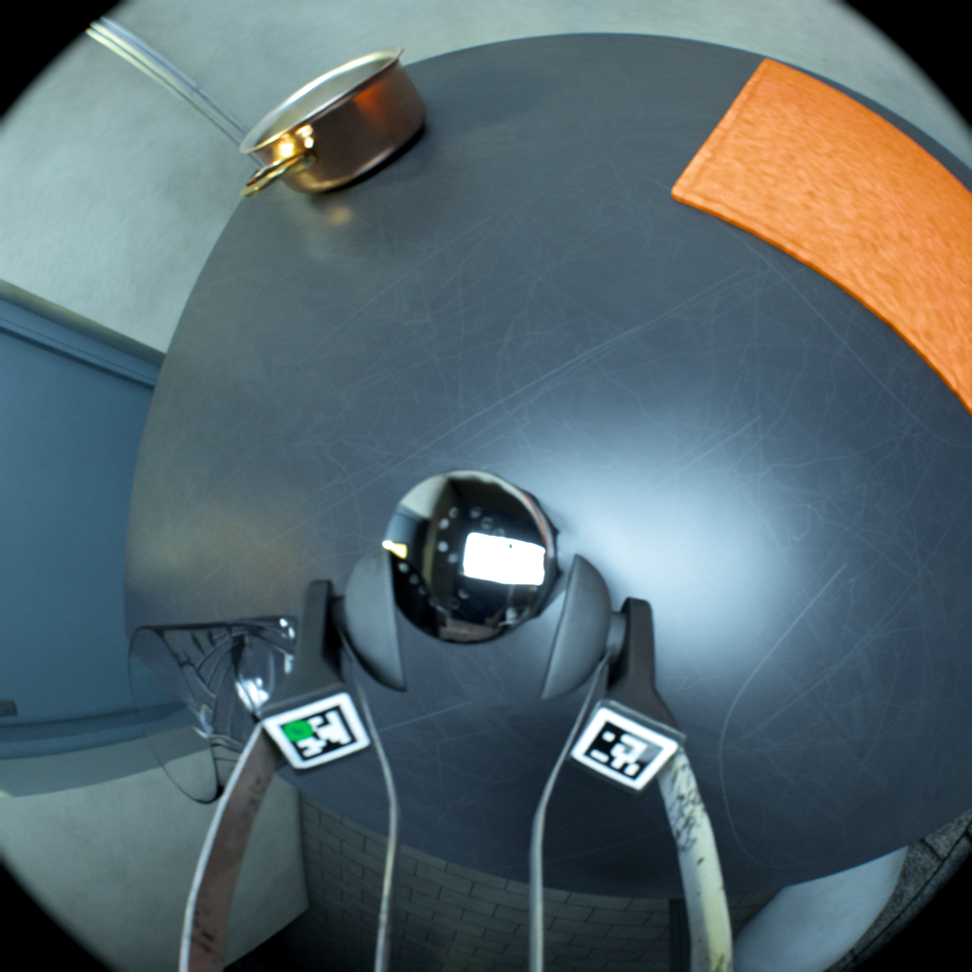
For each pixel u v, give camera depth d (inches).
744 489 5.41
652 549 5.78
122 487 24.93
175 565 9.69
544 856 5.27
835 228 4.84
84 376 19.16
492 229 7.67
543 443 6.59
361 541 7.44
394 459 7.47
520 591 3.19
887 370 4.47
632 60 7.51
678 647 5.39
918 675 3.35
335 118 6.82
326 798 6.91
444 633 3.36
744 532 5.32
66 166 6.33
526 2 8.52
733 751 4.69
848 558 4.55
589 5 7.91
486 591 3.24
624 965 20.14
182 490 9.98
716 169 5.98
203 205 19.78
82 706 18.02
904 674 3.54
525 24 10.46
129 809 15.03
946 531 3.57
